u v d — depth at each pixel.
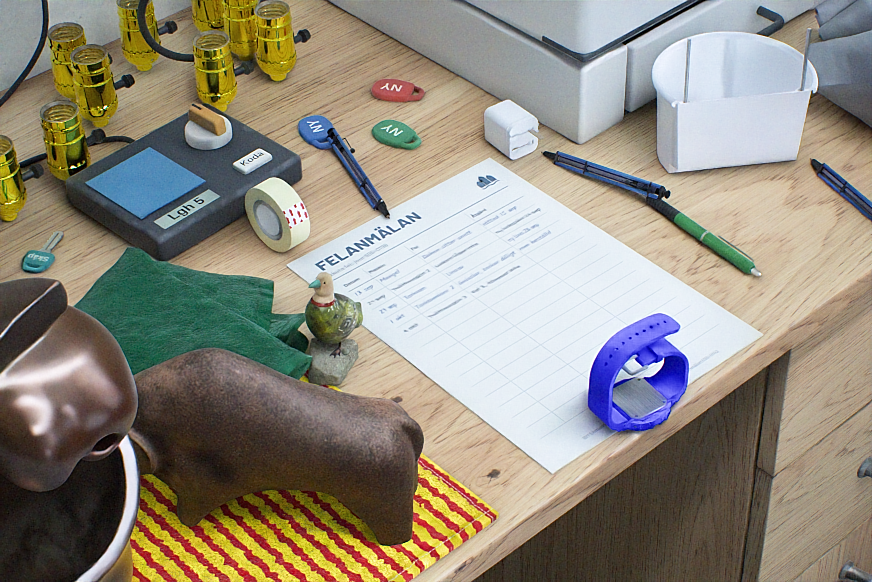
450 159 1.445
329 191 1.415
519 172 1.429
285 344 1.231
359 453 1.071
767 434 1.410
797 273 1.322
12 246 1.370
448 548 1.113
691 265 1.332
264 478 1.085
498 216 1.382
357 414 1.077
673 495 1.547
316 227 1.379
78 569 0.969
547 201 1.396
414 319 1.289
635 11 1.418
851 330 1.400
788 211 1.380
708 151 1.401
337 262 1.342
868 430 1.523
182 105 1.516
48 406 0.847
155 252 1.339
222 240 1.370
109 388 0.864
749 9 1.526
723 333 1.269
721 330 1.271
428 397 1.227
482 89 1.524
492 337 1.272
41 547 0.968
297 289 1.321
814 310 1.290
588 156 1.444
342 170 1.437
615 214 1.383
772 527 1.478
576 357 1.253
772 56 1.436
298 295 1.316
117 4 1.516
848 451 1.514
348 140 1.470
